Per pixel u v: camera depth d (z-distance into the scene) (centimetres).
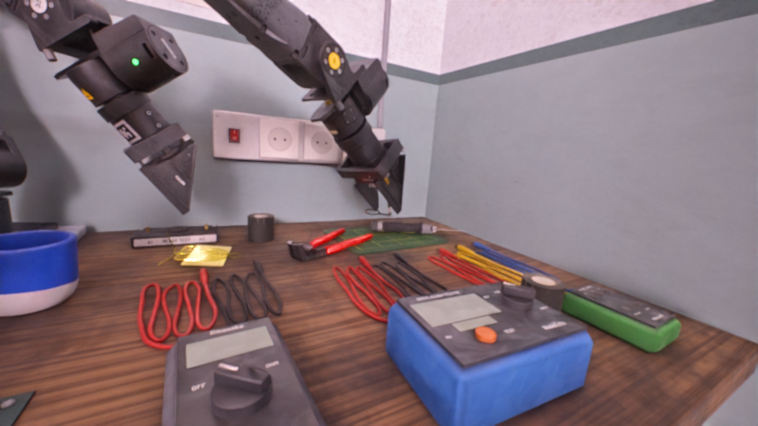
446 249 64.3
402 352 26.2
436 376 21.8
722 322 40.4
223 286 41.0
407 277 47.5
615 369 30.3
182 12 58.4
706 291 41.7
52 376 24.2
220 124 62.4
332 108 42.2
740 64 38.4
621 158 49.9
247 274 44.2
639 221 48.0
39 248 30.9
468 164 79.8
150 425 20.8
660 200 45.7
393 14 78.5
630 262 49.2
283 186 74.0
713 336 37.8
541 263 60.1
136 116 39.5
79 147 55.3
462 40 80.4
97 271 42.5
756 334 37.9
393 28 79.2
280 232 67.3
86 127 55.2
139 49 35.3
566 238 58.1
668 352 33.8
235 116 63.4
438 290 44.7
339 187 81.0
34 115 51.8
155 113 41.4
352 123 44.1
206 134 64.3
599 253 53.2
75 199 56.5
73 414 21.2
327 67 37.6
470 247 67.0
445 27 86.0
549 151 60.5
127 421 21.0
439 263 54.6
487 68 73.4
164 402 19.0
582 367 25.8
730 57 39.2
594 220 53.7
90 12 36.9
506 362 21.8
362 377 26.6
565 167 57.9
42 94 51.8
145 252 50.5
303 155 71.0
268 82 67.9
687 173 43.0
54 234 36.0
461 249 63.1
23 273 30.3
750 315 38.3
